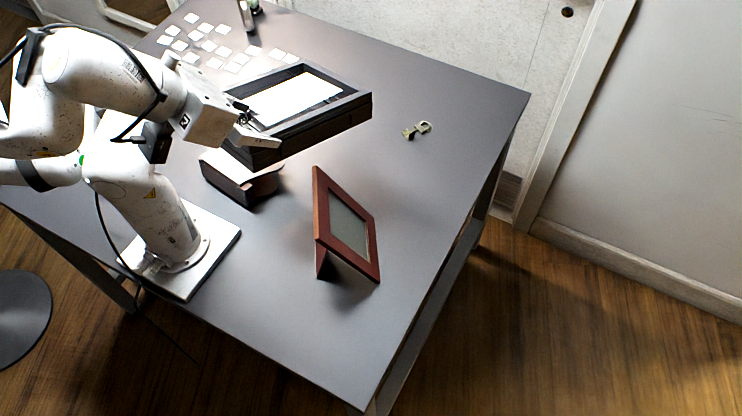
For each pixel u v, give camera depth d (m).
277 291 0.983
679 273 1.665
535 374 1.626
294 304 0.968
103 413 1.591
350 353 0.917
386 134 1.182
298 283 0.991
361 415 0.967
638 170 1.424
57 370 1.665
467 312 1.739
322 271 1.003
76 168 0.791
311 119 0.803
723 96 1.142
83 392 1.626
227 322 0.952
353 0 1.535
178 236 0.932
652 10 1.077
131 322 1.746
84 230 1.064
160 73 0.604
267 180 1.107
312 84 0.897
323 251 0.954
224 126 0.672
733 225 1.405
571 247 1.819
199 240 1.005
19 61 0.568
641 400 1.577
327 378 0.895
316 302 0.969
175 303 0.975
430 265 1.005
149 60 0.600
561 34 1.284
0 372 1.665
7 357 1.675
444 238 1.036
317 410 1.583
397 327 0.940
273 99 0.865
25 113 0.564
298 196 1.097
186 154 1.164
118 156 0.750
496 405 1.579
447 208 1.073
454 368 1.641
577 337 1.685
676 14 1.059
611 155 1.431
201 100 0.632
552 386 1.605
